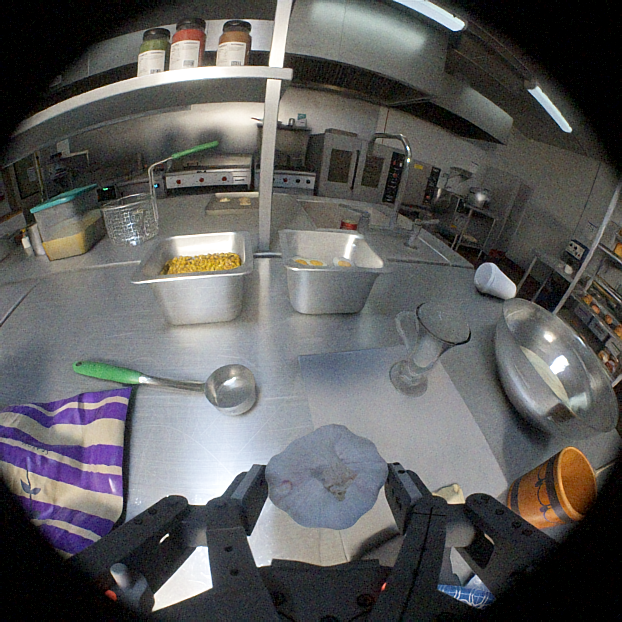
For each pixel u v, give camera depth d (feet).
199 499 0.536
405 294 1.584
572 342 0.925
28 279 1.278
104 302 1.158
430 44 3.379
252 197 3.359
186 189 7.572
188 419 0.745
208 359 0.973
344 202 3.732
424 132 8.655
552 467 0.397
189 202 3.031
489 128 5.850
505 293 1.675
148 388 0.805
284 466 0.306
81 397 0.647
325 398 0.893
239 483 0.299
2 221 3.863
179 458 0.626
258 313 1.251
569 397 0.816
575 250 6.303
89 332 0.957
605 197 4.635
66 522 0.268
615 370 2.073
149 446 0.629
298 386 0.929
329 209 3.673
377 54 3.762
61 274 1.404
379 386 0.959
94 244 1.805
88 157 6.230
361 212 2.033
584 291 3.245
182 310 1.026
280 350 1.069
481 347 1.226
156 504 0.190
